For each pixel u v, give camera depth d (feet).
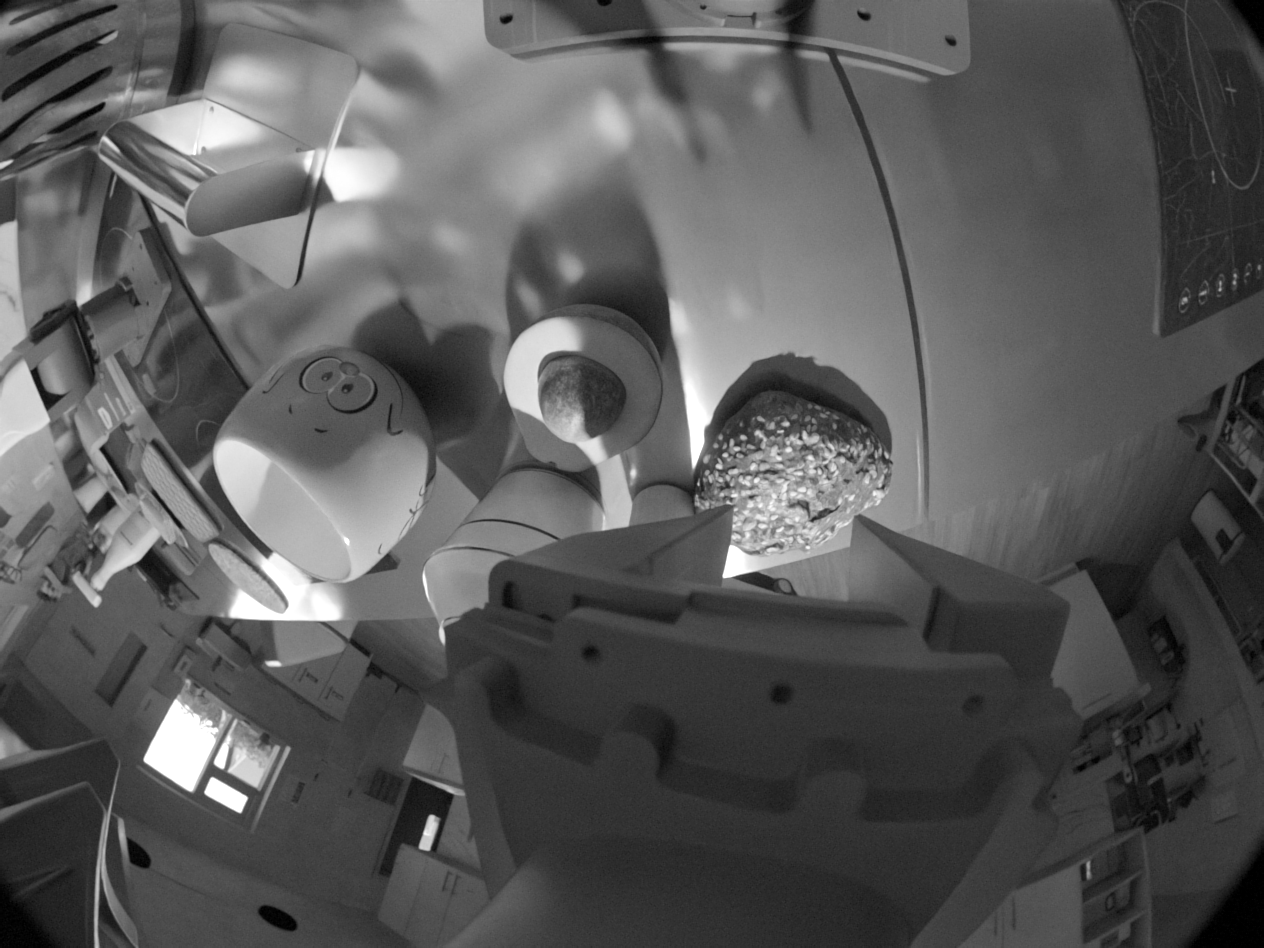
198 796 4.514
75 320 0.473
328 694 8.307
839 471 0.619
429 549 1.121
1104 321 0.432
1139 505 3.376
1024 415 0.593
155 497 1.527
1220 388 1.792
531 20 0.352
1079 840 1.806
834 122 0.416
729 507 0.406
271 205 0.487
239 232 0.599
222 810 4.871
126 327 0.660
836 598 5.356
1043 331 0.493
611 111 0.461
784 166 0.470
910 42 0.283
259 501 0.632
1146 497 3.258
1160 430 2.642
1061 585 4.097
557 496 0.789
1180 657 2.518
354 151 0.513
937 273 0.502
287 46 0.367
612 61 0.416
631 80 0.430
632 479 0.841
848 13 0.284
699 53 0.394
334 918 4.564
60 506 1.771
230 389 0.869
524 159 0.515
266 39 0.348
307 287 0.678
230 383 0.855
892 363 0.606
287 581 1.600
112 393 0.971
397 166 0.530
